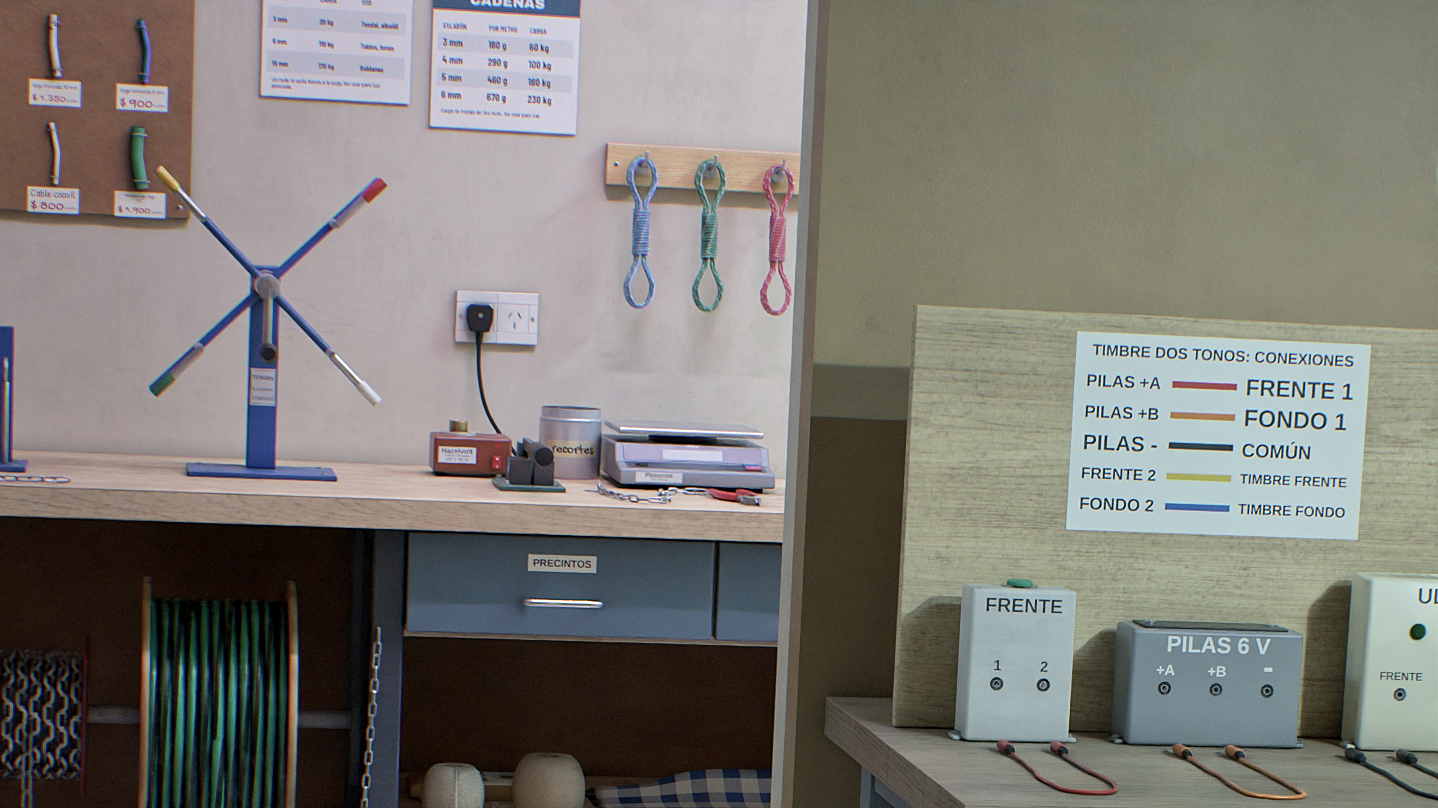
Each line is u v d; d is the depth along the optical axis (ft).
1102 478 10.796
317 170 18.140
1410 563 11.021
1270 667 10.729
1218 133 11.391
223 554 18.243
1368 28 11.431
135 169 17.887
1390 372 10.917
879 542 11.383
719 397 18.699
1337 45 11.420
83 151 17.874
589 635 16.792
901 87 11.179
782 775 11.642
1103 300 11.402
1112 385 10.759
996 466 10.730
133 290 18.059
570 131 18.334
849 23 11.118
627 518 16.660
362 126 18.149
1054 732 10.633
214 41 17.951
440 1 18.115
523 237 18.384
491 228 18.347
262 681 16.640
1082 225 11.353
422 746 18.583
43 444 18.089
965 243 11.291
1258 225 11.460
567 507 16.600
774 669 18.871
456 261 18.339
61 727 16.693
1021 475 10.749
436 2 18.112
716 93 18.459
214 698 16.576
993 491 10.740
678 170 18.420
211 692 16.588
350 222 18.210
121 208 17.948
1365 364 10.897
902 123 11.196
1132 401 10.778
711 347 18.652
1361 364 10.895
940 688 10.801
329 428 18.345
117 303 18.054
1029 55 11.239
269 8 17.963
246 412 18.255
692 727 18.836
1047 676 10.603
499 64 18.217
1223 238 11.445
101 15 17.792
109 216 17.983
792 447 11.581
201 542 18.214
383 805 16.779
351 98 18.104
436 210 18.281
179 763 16.578
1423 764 10.622
